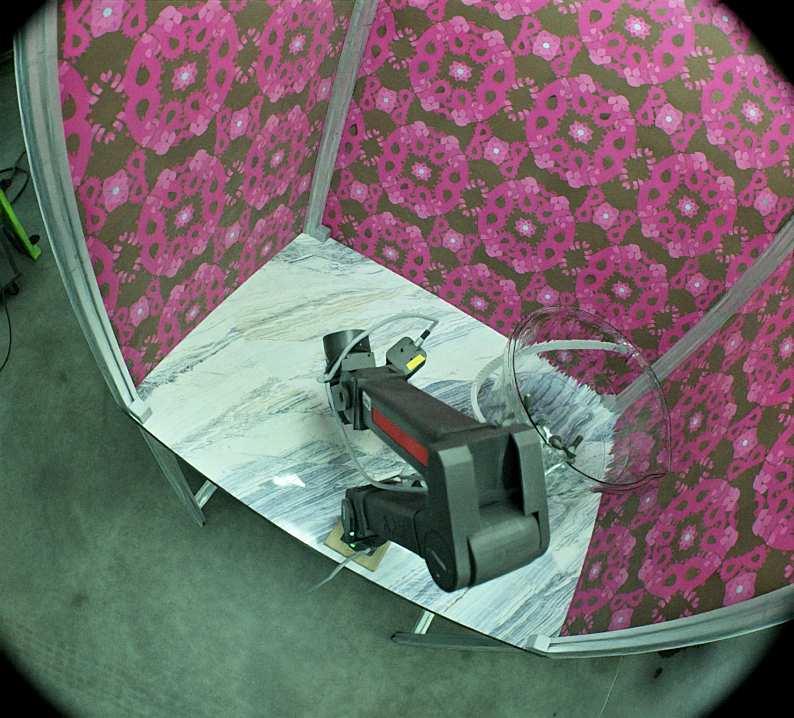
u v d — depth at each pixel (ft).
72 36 0.732
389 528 1.437
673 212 1.946
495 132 2.180
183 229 1.903
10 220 4.840
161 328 2.180
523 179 2.301
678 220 1.957
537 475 1.006
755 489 1.240
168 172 1.566
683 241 2.016
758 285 1.794
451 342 2.999
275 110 1.973
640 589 1.605
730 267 1.926
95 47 0.839
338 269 3.128
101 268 1.500
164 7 0.950
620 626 1.546
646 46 1.420
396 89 2.245
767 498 1.140
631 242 2.209
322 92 2.244
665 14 1.236
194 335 2.509
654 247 2.146
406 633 3.921
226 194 2.067
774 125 1.262
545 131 2.037
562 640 1.763
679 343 2.405
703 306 2.184
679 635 1.078
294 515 2.071
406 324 2.988
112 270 1.573
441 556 0.965
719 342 2.053
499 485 1.052
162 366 2.332
